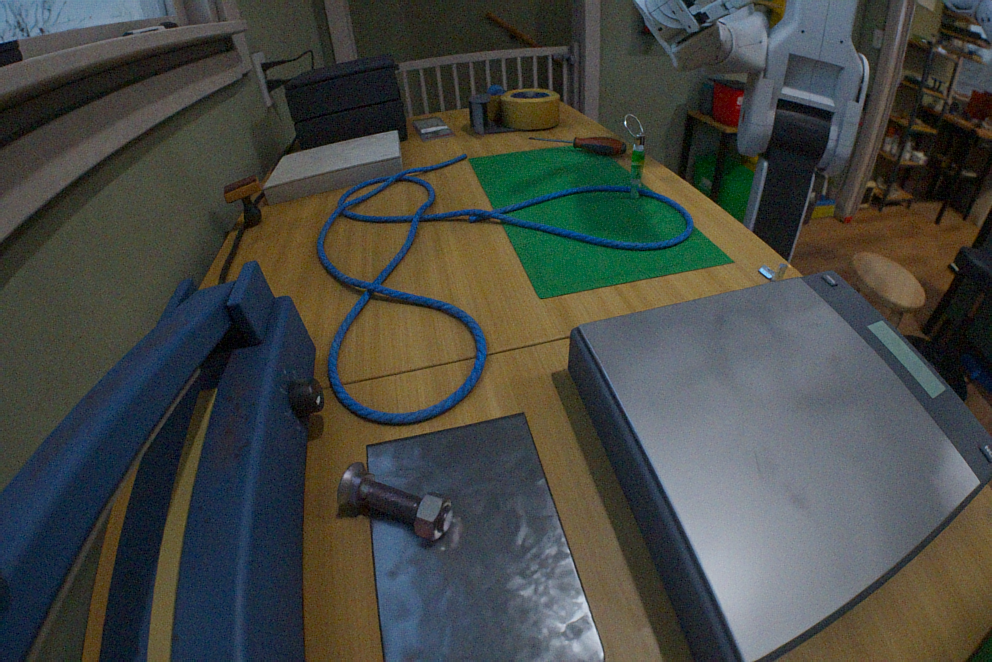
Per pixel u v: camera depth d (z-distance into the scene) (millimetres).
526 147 601
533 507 207
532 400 259
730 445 173
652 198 451
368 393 272
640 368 213
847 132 558
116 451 102
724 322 233
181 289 218
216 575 126
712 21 277
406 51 2252
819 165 652
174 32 297
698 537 145
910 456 148
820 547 130
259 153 661
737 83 1520
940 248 1900
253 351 220
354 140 621
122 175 288
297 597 161
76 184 225
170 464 164
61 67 156
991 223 927
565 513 203
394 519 206
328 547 194
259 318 224
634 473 184
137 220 312
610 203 446
